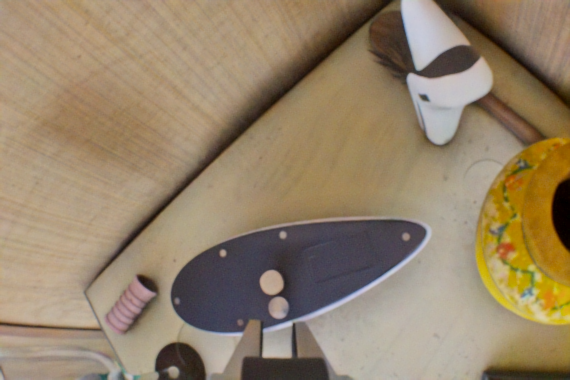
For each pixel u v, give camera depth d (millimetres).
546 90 333
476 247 232
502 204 198
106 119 302
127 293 377
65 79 252
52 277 385
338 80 401
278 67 392
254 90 395
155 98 322
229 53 339
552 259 155
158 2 259
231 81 366
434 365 302
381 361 316
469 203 330
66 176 312
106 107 294
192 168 420
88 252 399
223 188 406
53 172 299
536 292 179
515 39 332
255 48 354
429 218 338
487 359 289
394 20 384
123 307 374
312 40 394
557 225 265
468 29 374
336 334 334
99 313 411
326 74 407
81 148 304
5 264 323
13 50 208
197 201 411
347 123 385
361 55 401
